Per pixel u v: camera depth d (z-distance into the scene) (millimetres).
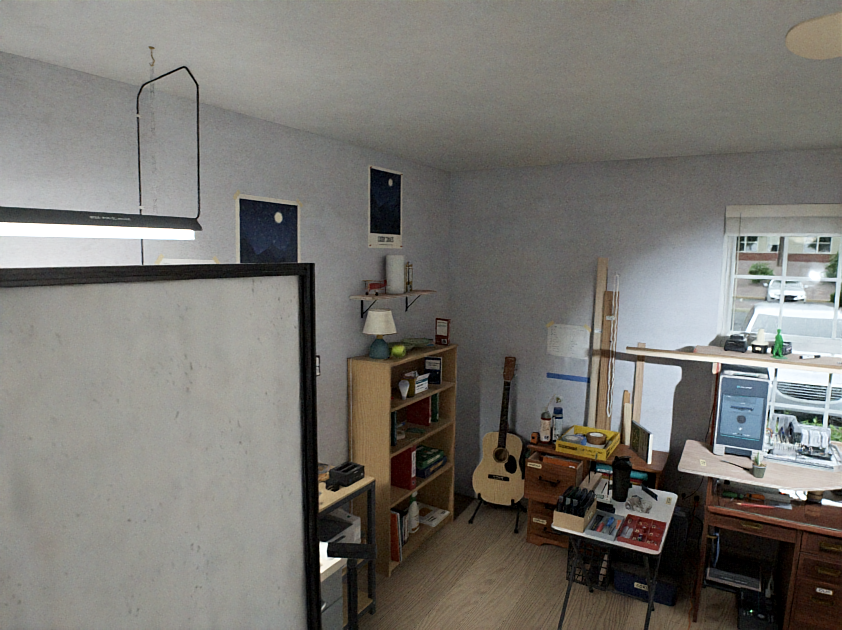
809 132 2433
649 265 3283
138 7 1274
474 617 2696
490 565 3167
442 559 3229
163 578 1097
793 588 2388
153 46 1528
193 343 1122
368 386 2974
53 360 893
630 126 2453
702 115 2219
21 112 1584
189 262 2141
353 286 3060
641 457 3122
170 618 1113
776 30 1349
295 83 1892
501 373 3788
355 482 2582
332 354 2944
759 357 2696
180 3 1259
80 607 953
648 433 3038
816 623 2344
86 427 952
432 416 3571
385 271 3318
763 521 2409
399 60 1659
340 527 2510
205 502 1174
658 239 3241
